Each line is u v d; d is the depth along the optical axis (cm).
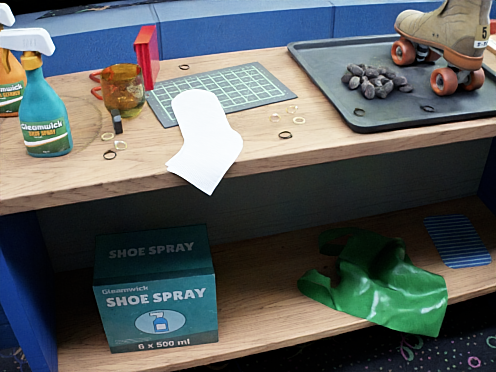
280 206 158.2
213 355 128.8
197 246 125.1
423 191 170.7
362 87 109.0
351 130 99.5
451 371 159.1
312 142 96.2
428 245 159.9
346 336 171.0
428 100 108.2
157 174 89.3
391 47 128.8
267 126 100.3
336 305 141.6
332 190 159.9
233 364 162.9
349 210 166.7
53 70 117.5
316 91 111.1
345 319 138.7
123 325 123.9
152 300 120.3
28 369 159.1
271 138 97.2
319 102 107.5
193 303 122.9
